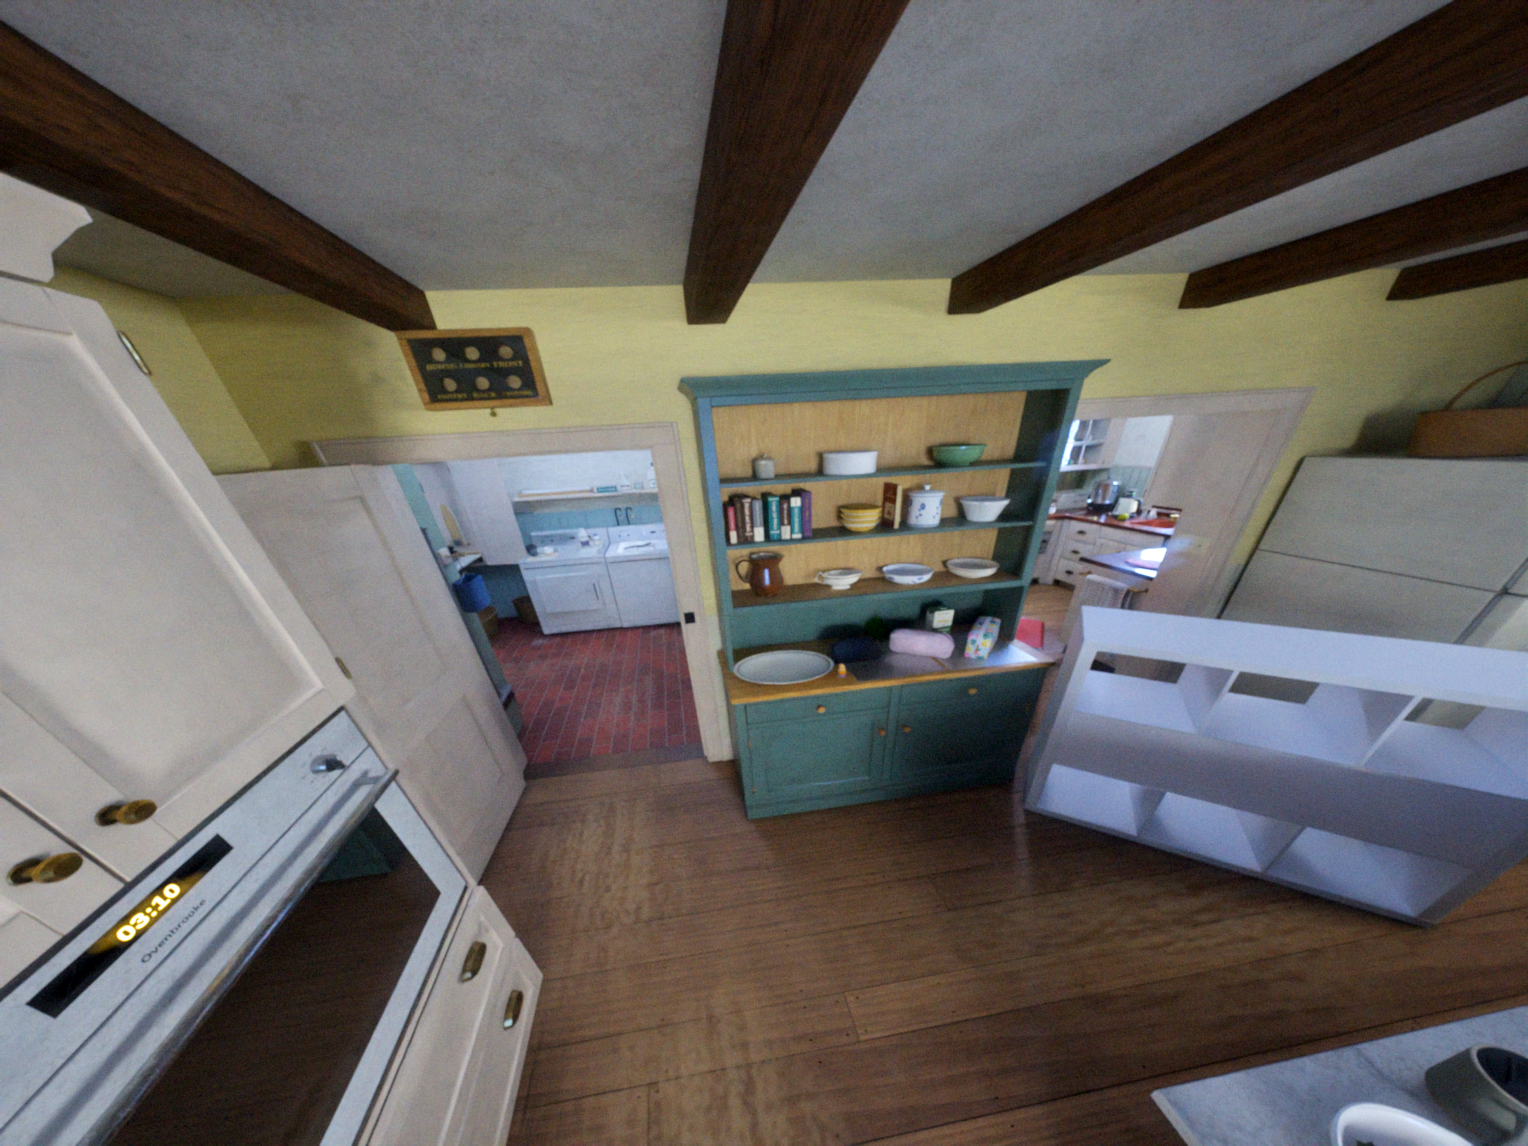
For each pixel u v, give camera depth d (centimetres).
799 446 169.8
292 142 69.2
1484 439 165.0
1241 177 77.5
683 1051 131.0
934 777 214.1
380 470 167.3
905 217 105.7
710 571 193.2
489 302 138.6
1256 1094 63.1
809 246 119.0
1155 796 177.0
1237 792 158.8
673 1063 128.6
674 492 173.1
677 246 114.3
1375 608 189.1
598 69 59.0
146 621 53.9
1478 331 187.3
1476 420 163.4
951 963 148.6
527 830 210.2
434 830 104.5
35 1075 40.9
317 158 73.2
